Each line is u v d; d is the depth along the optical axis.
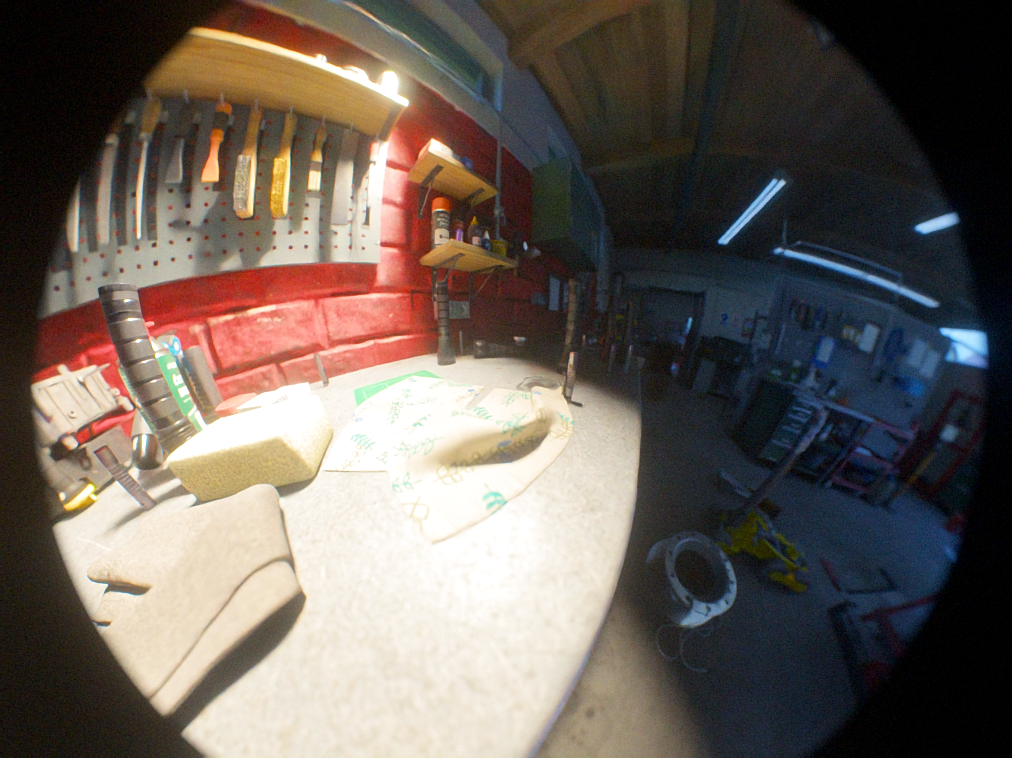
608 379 0.394
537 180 0.691
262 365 0.223
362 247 0.341
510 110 0.384
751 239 1.061
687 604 0.235
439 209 0.386
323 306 0.315
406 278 0.476
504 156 0.524
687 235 1.834
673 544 0.461
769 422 0.747
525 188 0.716
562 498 0.122
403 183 0.326
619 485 0.128
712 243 1.657
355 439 0.164
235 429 0.063
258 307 0.186
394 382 0.336
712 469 0.948
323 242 0.242
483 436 0.149
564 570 0.072
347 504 0.095
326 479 0.109
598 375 0.420
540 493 0.128
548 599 0.058
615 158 0.878
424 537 0.088
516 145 0.526
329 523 0.076
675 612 0.268
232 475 0.050
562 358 0.407
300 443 0.098
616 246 2.890
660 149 0.607
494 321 0.868
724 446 1.157
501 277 0.812
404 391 0.290
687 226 1.612
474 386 0.327
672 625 0.236
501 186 0.599
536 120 0.513
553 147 0.808
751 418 1.002
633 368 0.508
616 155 0.856
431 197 0.414
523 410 0.250
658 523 0.698
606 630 0.307
